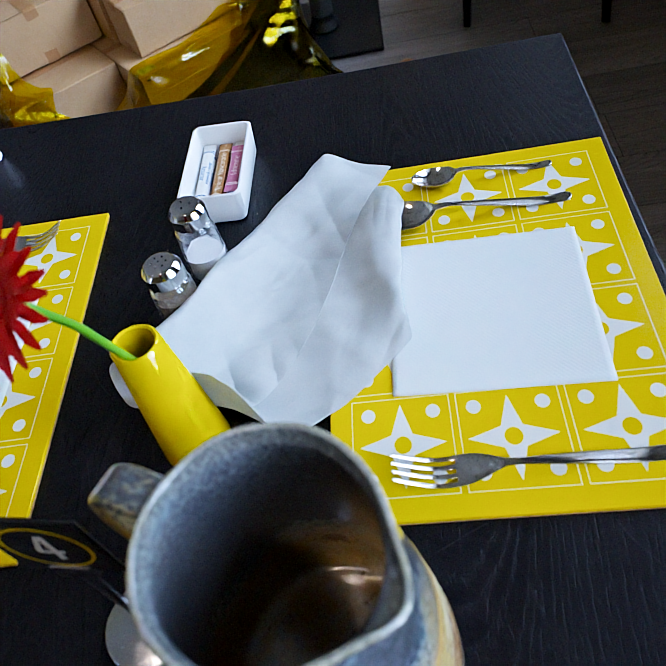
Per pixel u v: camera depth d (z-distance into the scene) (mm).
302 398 535
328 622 417
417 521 454
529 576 426
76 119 858
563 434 475
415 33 2299
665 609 402
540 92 729
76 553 343
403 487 470
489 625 412
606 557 425
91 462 535
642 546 426
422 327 553
